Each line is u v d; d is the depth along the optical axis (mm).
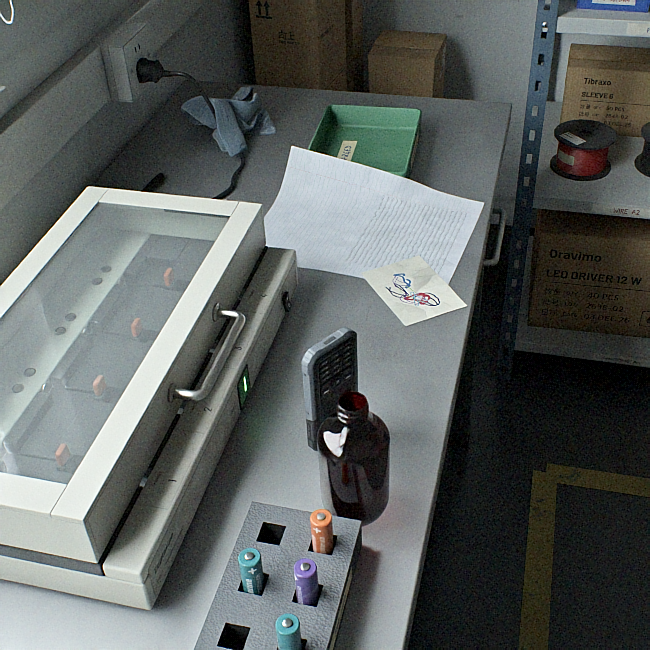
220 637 686
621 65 1853
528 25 2012
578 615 1585
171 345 825
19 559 735
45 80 1160
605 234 1846
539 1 1510
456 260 1113
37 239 1196
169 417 817
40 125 1123
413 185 1224
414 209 1208
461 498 1800
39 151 1129
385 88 1966
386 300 1055
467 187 1251
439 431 889
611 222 1879
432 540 1723
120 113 1384
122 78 1267
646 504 1769
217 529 806
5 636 731
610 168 1812
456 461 1878
